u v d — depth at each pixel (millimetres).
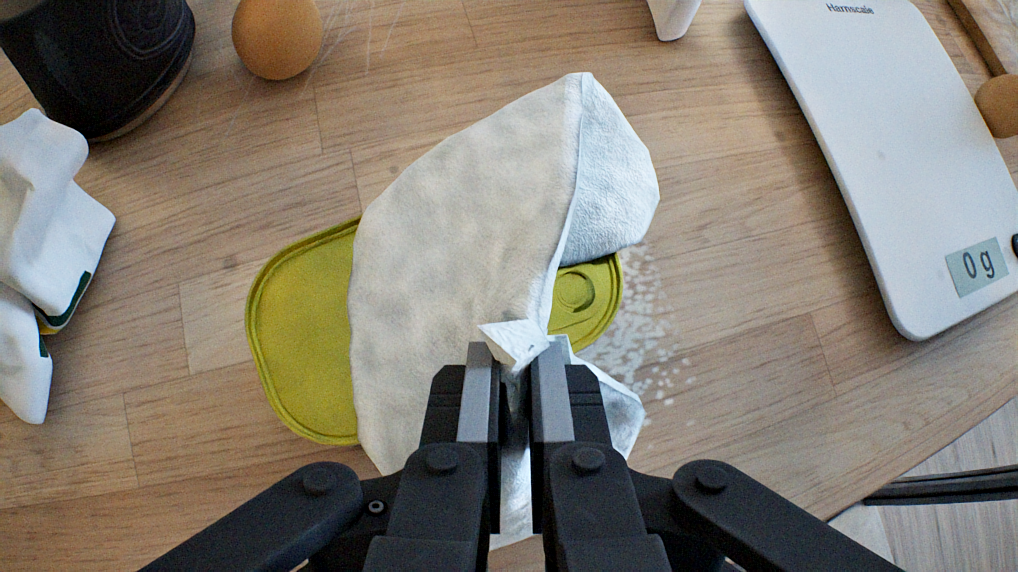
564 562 69
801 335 259
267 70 241
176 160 250
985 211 278
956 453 1202
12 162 167
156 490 209
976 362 268
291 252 161
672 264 261
